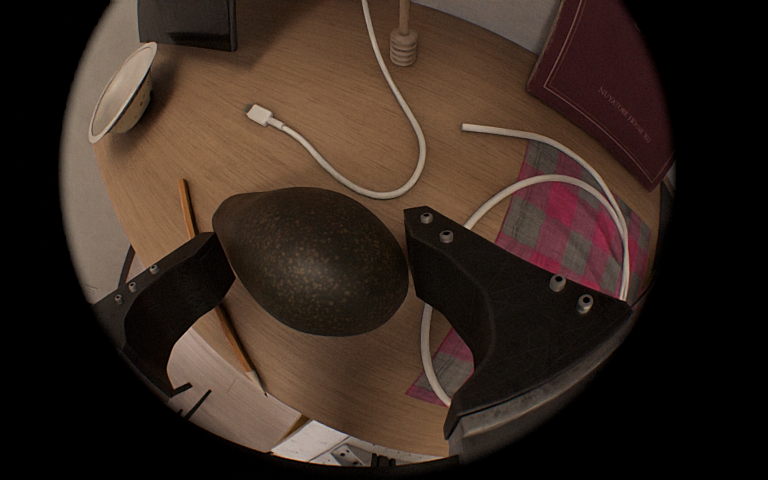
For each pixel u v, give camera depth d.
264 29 0.230
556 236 0.138
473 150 0.165
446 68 0.193
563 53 0.136
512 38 0.216
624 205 0.137
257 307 0.135
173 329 0.064
